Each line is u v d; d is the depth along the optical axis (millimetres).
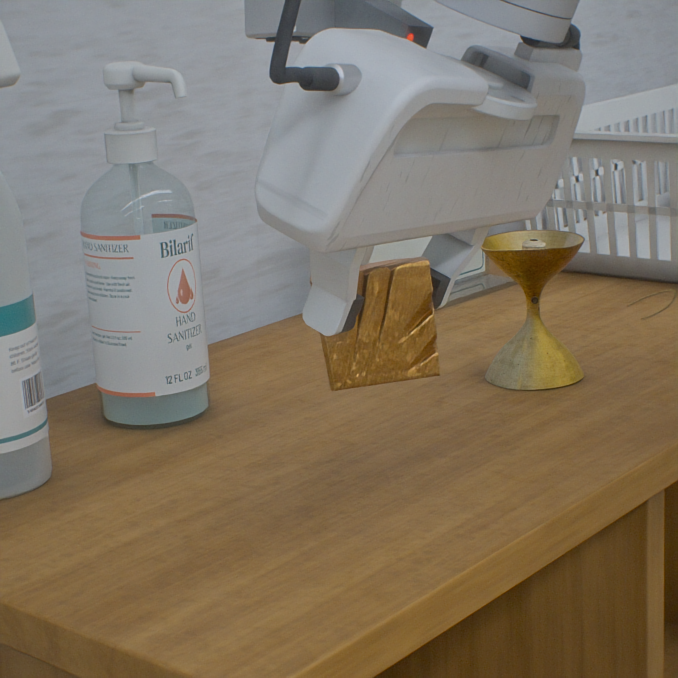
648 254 1119
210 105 949
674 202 1009
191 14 925
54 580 599
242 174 980
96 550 627
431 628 573
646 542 745
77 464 736
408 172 549
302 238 528
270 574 593
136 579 596
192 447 751
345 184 513
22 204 843
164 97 917
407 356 609
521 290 1042
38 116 844
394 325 607
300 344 934
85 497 690
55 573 606
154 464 729
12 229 673
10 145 831
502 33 1193
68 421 806
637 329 923
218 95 953
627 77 1359
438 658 862
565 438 732
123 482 707
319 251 530
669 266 1029
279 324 987
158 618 559
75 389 865
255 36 590
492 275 1093
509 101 568
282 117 525
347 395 823
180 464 727
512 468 695
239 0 956
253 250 999
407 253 1013
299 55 524
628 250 1137
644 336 906
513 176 633
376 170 526
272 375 870
